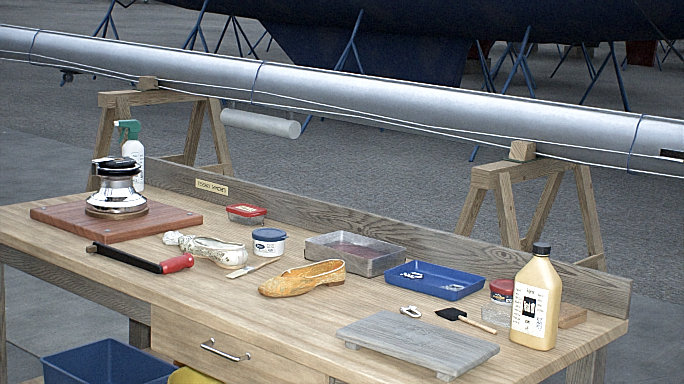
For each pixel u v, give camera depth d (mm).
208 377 2798
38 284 4751
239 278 2471
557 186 4704
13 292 4621
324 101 5020
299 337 2100
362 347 2062
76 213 2894
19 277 4838
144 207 2915
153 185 3419
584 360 2306
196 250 2612
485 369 1981
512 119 4306
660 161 3891
